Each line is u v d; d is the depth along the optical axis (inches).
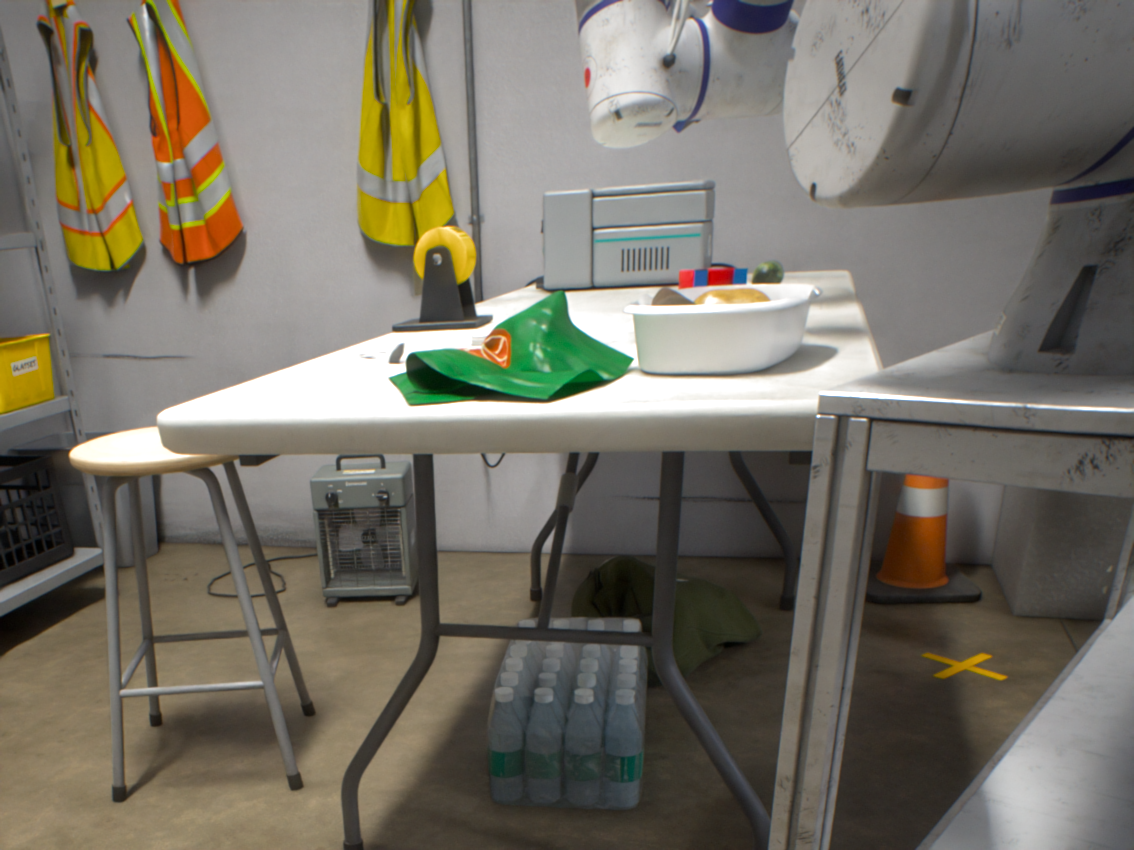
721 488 112.26
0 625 113.30
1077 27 24.47
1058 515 88.74
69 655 103.35
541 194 104.66
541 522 120.69
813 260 99.33
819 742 34.14
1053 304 29.92
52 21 110.07
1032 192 91.37
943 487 96.27
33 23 113.36
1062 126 25.90
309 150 110.06
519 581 113.64
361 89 105.52
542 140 102.28
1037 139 26.03
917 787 68.68
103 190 117.02
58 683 96.88
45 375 105.96
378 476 104.54
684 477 113.01
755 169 97.38
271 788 75.37
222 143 112.68
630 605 82.97
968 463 27.86
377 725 60.70
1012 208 92.28
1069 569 90.42
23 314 126.30
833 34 26.72
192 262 116.62
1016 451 26.94
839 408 29.54
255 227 115.87
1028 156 26.46
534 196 104.97
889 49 24.81
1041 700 66.52
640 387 41.28
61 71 112.64
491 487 120.75
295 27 104.78
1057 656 85.44
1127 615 66.67
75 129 114.51
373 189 106.49
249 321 121.25
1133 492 25.53
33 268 127.00
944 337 98.61
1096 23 24.53
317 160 110.28
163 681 95.45
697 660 86.11
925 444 28.42
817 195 28.37
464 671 92.25
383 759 78.14
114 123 115.50
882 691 81.98
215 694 91.83
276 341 121.29
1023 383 28.99
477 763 76.40
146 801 75.05
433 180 105.98
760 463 109.75
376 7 98.40
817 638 33.05
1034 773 49.99
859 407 29.16
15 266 124.06
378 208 107.72
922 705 79.29
